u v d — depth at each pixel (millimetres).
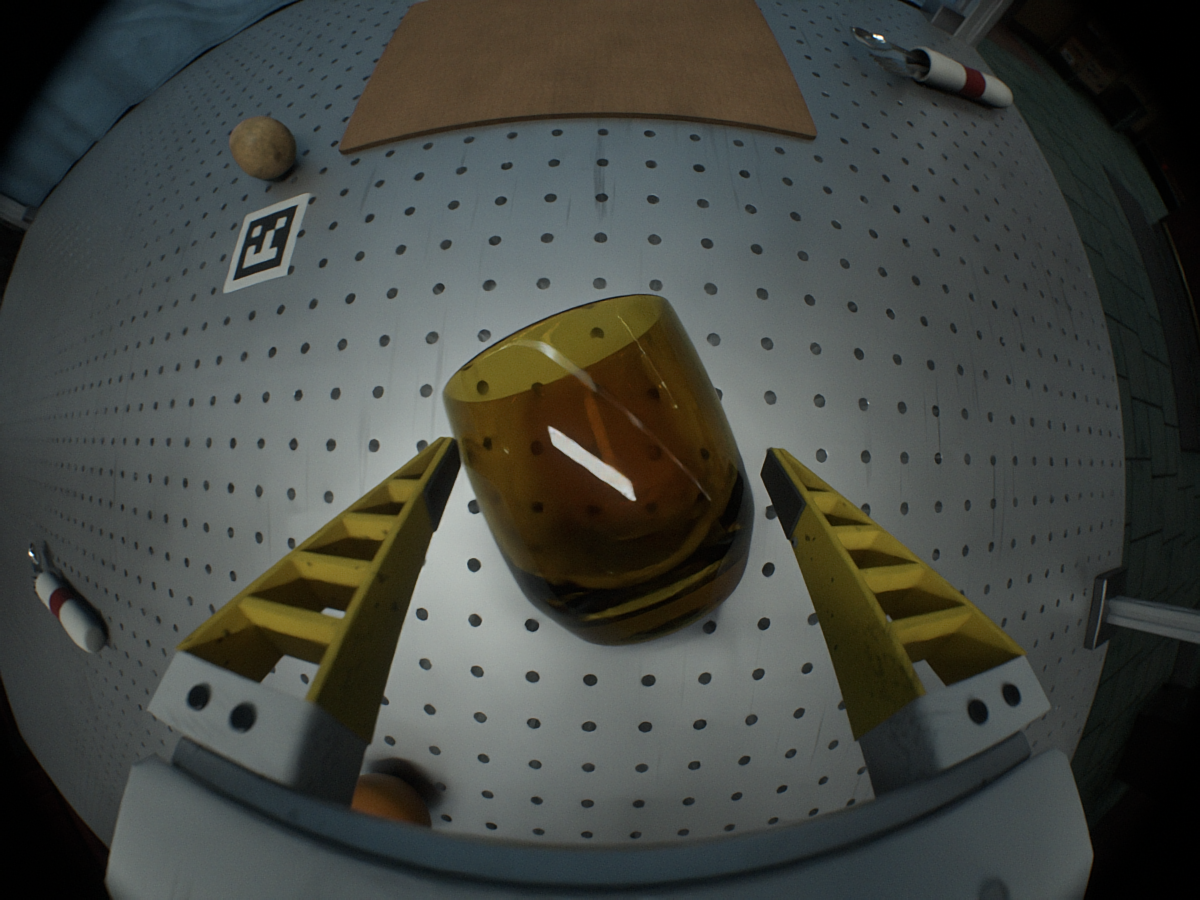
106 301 183
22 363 188
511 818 153
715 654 159
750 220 173
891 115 180
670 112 175
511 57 181
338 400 170
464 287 172
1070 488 160
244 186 183
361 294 173
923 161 177
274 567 58
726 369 168
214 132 192
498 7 187
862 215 173
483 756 161
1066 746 141
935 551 163
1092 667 147
